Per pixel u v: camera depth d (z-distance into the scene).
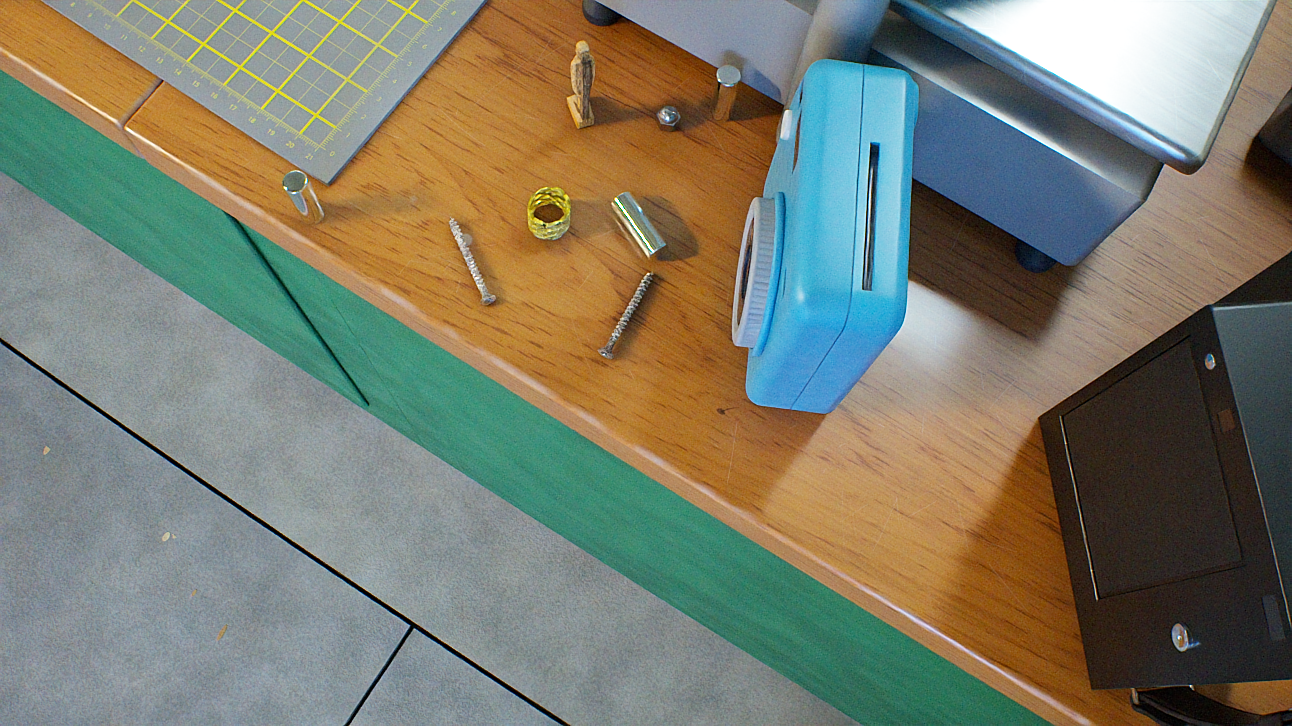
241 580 1.385
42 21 0.537
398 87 0.530
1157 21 0.443
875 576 0.469
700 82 0.543
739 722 1.361
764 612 0.936
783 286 0.400
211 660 1.351
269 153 0.519
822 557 0.471
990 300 0.513
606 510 0.941
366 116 0.524
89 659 1.342
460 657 1.381
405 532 1.416
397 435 1.456
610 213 0.517
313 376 1.378
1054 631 0.465
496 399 0.794
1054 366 0.504
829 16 0.414
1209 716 0.404
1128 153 0.445
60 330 1.478
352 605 1.382
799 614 0.851
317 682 1.350
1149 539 0.402
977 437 0.491
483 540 1.418
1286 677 0.322
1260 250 0.530
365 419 1.461
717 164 0.529
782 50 0.491
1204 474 0.363
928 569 0.471
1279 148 0.537
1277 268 0.386
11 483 1.407
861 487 0.481
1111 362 0.506
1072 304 0.515
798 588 0.766
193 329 1.489
